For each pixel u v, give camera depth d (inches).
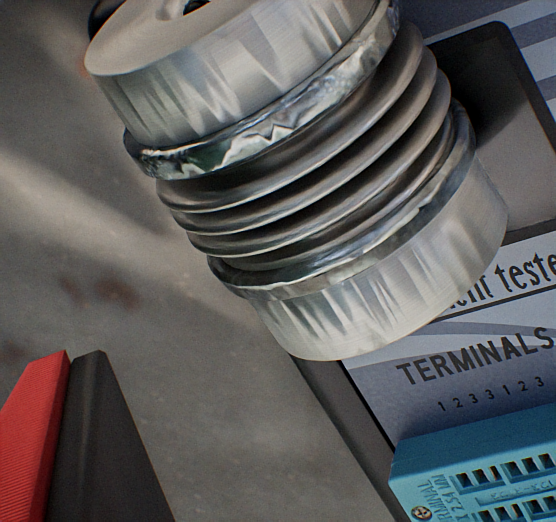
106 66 6.52
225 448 10.73
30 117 9.44
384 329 6.81
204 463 10.87
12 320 10.50
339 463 10.55
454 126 6.90
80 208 9.77
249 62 6.19
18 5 8.98
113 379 3.21
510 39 7.27
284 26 6.18
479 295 8.20
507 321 8.26
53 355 3.23
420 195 6.58
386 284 6.71
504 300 8.18
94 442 2.73
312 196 6.42
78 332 10.41
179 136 6.44
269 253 6.82
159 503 3.21
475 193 6.90
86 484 2.54
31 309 10.39
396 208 6.59
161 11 6.78
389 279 6.70
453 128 6.89
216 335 10.13
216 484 10.96
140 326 10.24
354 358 8.67
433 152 6.75
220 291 9.90
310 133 6.50
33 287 10.27
